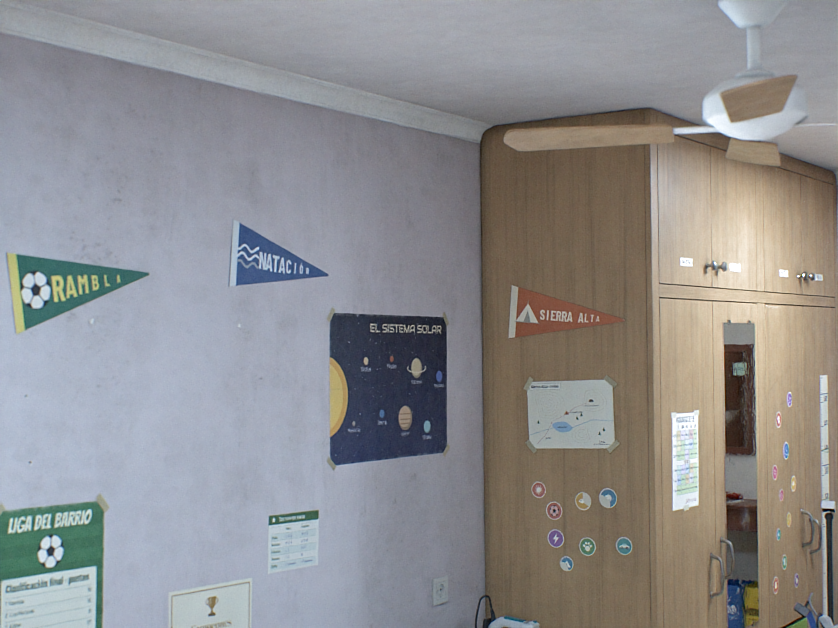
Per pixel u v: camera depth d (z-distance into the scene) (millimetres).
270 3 2763
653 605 4007
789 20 2957
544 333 4218
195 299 3231
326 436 3652
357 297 3784
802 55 3324
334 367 3687
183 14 2848
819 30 3056
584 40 3133
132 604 3040
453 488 4189
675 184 4183
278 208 3500
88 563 2931
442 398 4144
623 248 4072
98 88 2983
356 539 3758
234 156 3359
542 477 4217
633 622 4042
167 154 3161
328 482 3656
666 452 4085
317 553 3608
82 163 2940
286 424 3510
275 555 3461
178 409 3176
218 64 3280
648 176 4030
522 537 4255
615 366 4083
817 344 5368
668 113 4152
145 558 3076
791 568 5047
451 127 4194
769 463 4863
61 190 2889
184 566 3182
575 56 3308
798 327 5171
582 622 4136
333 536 3670
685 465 4206
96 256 2969
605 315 4101
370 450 3821
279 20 2909
